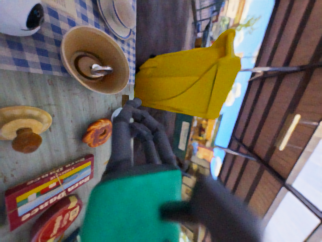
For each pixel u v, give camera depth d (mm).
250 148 5586
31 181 205
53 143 236
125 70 296
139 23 1248
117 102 386
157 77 892
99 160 364
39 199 213
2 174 180
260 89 5649
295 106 3756
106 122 325
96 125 292
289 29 4536
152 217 54
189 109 1046
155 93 1121
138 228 51
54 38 204
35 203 209
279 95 4498
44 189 217
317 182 2898
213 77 628
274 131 4458
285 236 3439
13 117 162
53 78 214
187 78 746
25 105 188
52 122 227
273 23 5552
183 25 2719
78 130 280
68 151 268
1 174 179
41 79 199
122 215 51
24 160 200
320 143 2958
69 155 272
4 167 180
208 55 947
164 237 53
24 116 170
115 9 258
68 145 265
